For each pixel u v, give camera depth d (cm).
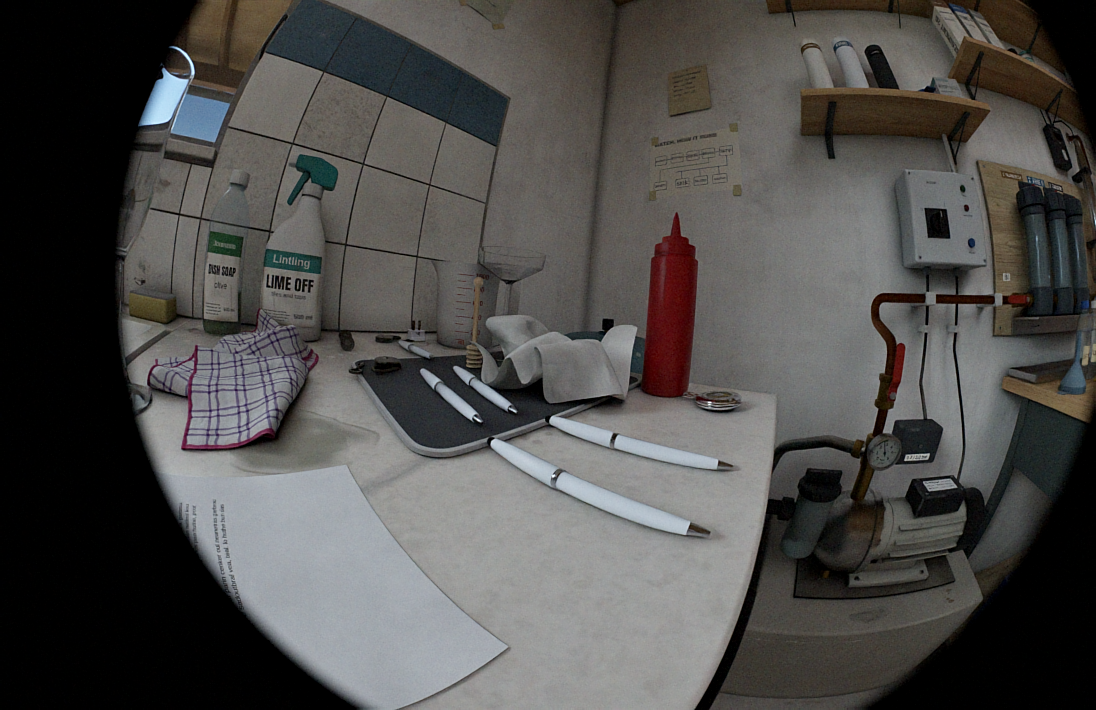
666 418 24.2
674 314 30.6
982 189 36.1
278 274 22.4
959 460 31.8
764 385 68.8
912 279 50.3
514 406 22.7
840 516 33.8
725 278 77.9
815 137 66.4
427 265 52.9
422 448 13.2
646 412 25.5
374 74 36.8
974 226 34.2
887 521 27.5
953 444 34.8
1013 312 27.7
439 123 51.8
